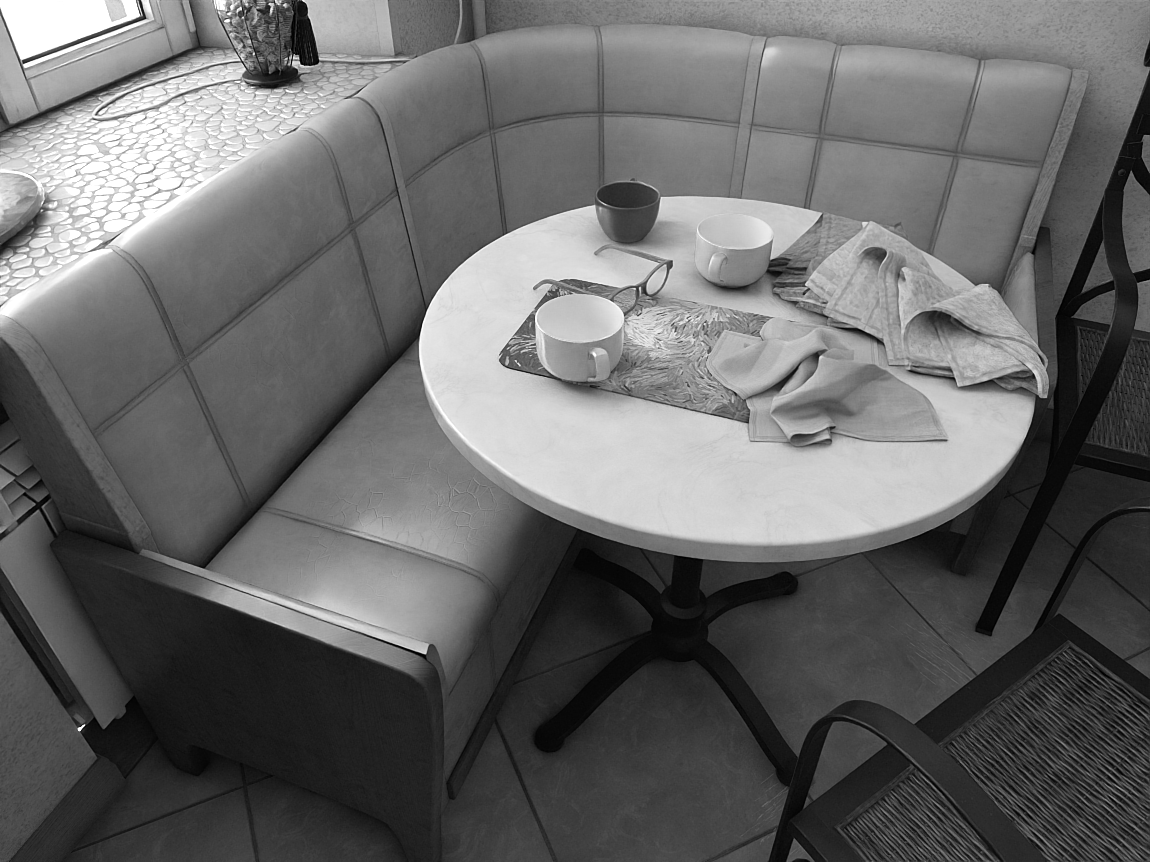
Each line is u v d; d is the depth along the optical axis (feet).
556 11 6.308
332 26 5.581
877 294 3.727
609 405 3.383
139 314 3.532
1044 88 5.200
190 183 4.145
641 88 5.977
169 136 4.602
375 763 3.814
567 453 3.167
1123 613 5.628
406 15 5.665
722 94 5.860
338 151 4.582
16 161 4.348
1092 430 4.761
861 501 2.975
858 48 5.520
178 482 3.845
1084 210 5.842
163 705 4.309
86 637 4.128
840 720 2.596
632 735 4.968
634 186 4.457
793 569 5.918
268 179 4.148
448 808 4.643
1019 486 6.540
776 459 3.141
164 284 3.647
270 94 5.092
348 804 4.218
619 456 3.154
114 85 5.215
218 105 4.955
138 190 4.093
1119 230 4.905
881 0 5.530
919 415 3.315
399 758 3.694
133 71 5.277
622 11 6.142
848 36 5.721
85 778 4.472
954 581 5.834
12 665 3.904
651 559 5.988
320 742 3.891
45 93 4.774
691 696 5.162
